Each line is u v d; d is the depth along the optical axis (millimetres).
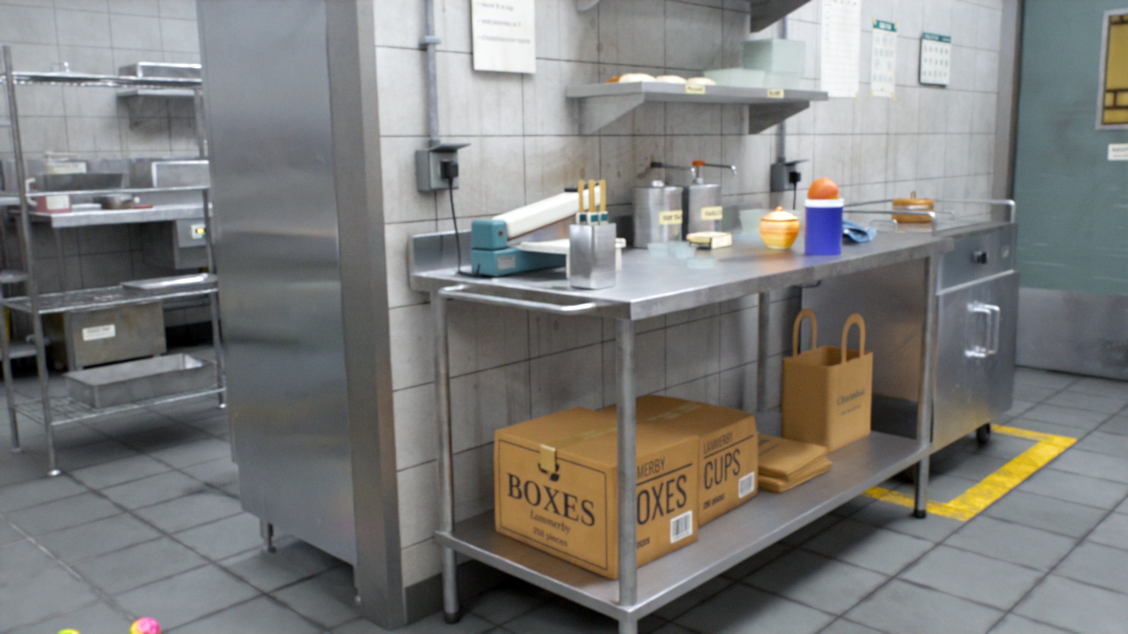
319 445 2471
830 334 3396
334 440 2417
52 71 3645
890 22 3924
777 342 3539
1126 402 4281
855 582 2576
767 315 3304
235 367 2737
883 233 3260
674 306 1901
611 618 2404
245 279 2628
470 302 2439
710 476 2365
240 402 2744
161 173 3826
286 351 2525
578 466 2105
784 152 3390
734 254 2534
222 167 2634
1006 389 3647
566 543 2166
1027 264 4880
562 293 1928
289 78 2340
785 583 2578
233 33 2497
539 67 2530
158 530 3025
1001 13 4758
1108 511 3034
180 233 5368
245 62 2475
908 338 3197
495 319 2508
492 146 2440
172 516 3140
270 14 2361
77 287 5659
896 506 3109
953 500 3151
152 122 5876
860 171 3868
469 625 2383
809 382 2906
